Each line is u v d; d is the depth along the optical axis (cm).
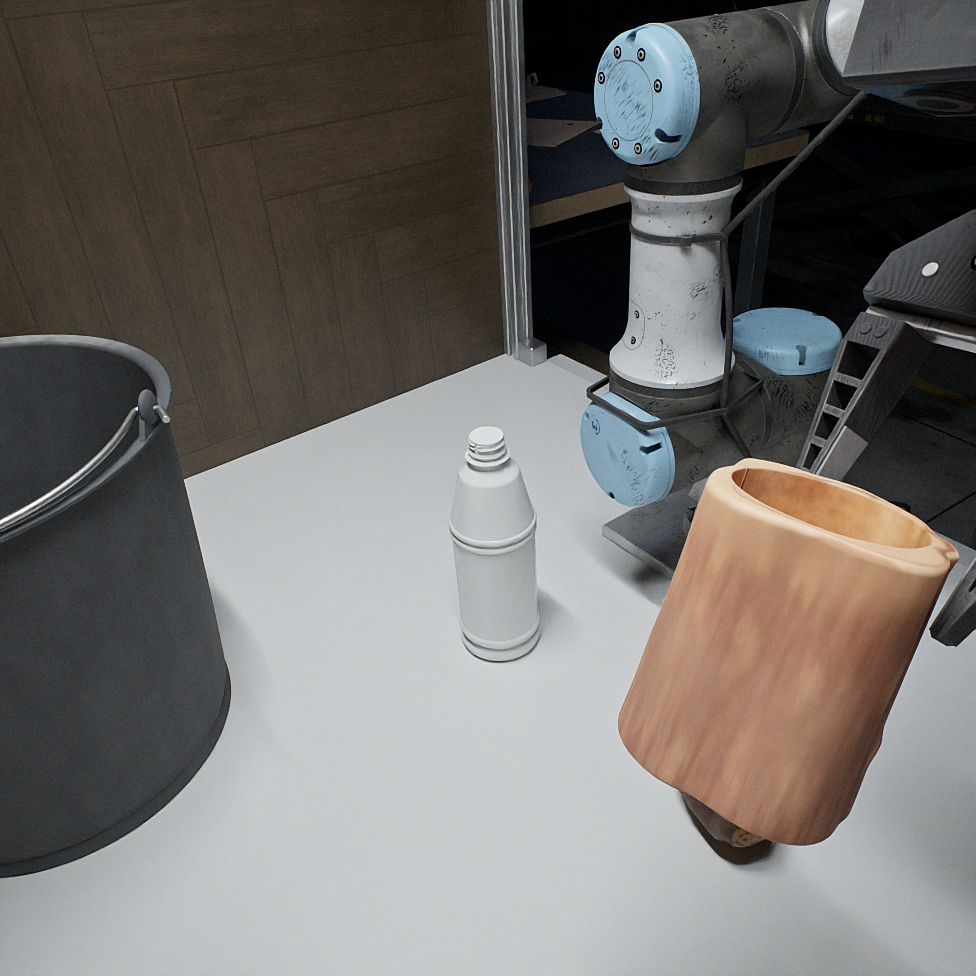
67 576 45.2
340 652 69.9
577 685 65.3
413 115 91.7
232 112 80.2
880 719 24.9
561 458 92.5
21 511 41.1
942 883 50.6
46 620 45.2
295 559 80.6
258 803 58.3
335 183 89.6
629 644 68.6
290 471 93.8
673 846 53.7
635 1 981.2
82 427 64.8
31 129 71.0
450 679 66.7
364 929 50.5
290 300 92.3
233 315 89.1
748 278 168.7
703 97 46.9
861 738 24.4
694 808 52.7
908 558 22.9
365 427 100.9
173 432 90.7
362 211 93.0
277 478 92.7
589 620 71.2
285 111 83.2
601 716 62.7
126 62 73.1
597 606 72.6
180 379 88.6
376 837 55.6
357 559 80.0
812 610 23.6
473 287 107.1
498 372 110.8
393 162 92.7
